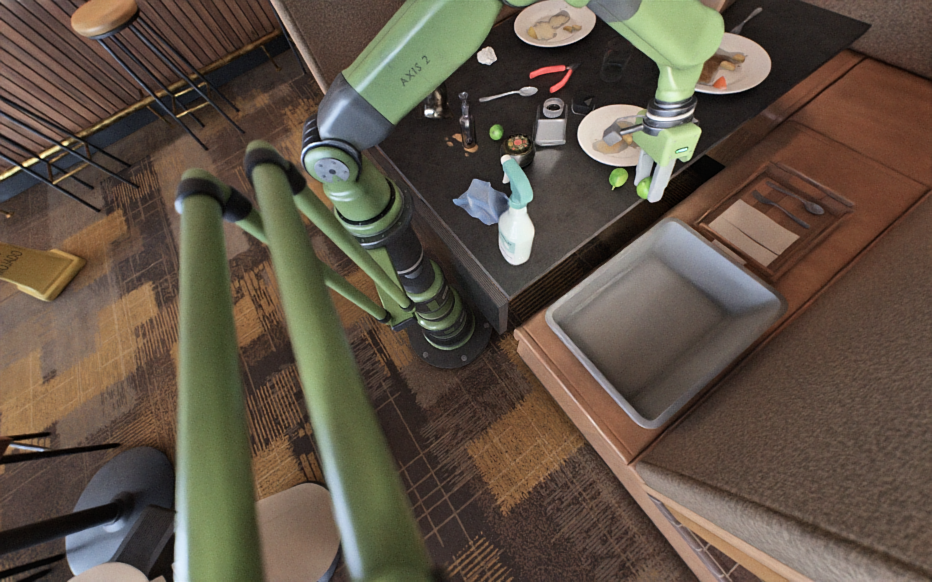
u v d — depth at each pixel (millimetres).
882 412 385
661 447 728
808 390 519
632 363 858
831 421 428
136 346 1616
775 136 1106
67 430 1475
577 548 1049
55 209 2170
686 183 1572
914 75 1131
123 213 2056
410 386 1343
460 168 845
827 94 1150
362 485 75
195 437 91
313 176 434
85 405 1516
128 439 1416
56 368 1627
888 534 277
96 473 1353
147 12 2035
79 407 1516
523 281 684
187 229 149
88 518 1154
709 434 620
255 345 1525
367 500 74
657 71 895
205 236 148
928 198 903
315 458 1276
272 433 1341
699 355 807
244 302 1638
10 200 2284
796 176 963
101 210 2099
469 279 804
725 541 512
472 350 1325
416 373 1363
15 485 1399
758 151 1089
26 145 2147
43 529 1042
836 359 539
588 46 982
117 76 2163
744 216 978
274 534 873
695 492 506
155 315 1681
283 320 1562
